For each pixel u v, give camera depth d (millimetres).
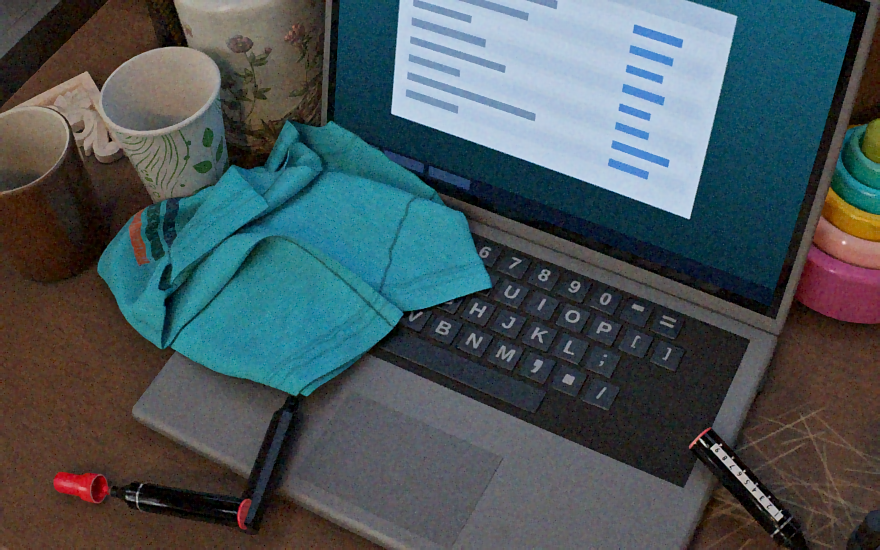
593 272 712
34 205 697
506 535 611
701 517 611
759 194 631
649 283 701
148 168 719
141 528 645
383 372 679
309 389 654
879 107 752
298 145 767
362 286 692
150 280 705
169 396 680
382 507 626
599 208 691
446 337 689
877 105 751
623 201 679
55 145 753
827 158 599
